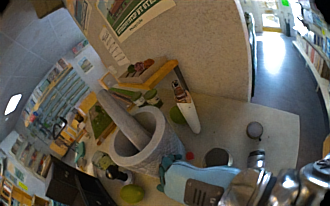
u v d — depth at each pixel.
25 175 0.839
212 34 0.215
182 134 0.331
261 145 0.178
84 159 0.471
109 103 0.223
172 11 0.222
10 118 0.805
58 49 1.692
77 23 0.614
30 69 1.023
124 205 0.227
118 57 0.667
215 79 0.326
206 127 0.305
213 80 0.336
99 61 3.273
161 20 0.269
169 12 0.230
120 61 0.697
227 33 0.186
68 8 0.453
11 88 0.574
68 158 2.361
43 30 0.661
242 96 0.290
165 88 0.600
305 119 0.412
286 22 0.948
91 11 0.384
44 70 1.770
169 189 0.102
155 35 0.338
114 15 0.344
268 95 0.923
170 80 0.509
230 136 0.245
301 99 0.535
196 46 0.278
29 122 1.584
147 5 0.238
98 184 0.303
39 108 1.865
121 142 0.241
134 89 0.801
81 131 0.782
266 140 0.176
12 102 0.760
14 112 0.983
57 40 1.316
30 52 0.706
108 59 0.825
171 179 0.102
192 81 0.413
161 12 0.241
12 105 0.792
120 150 0.219
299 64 0.696
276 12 1.030
